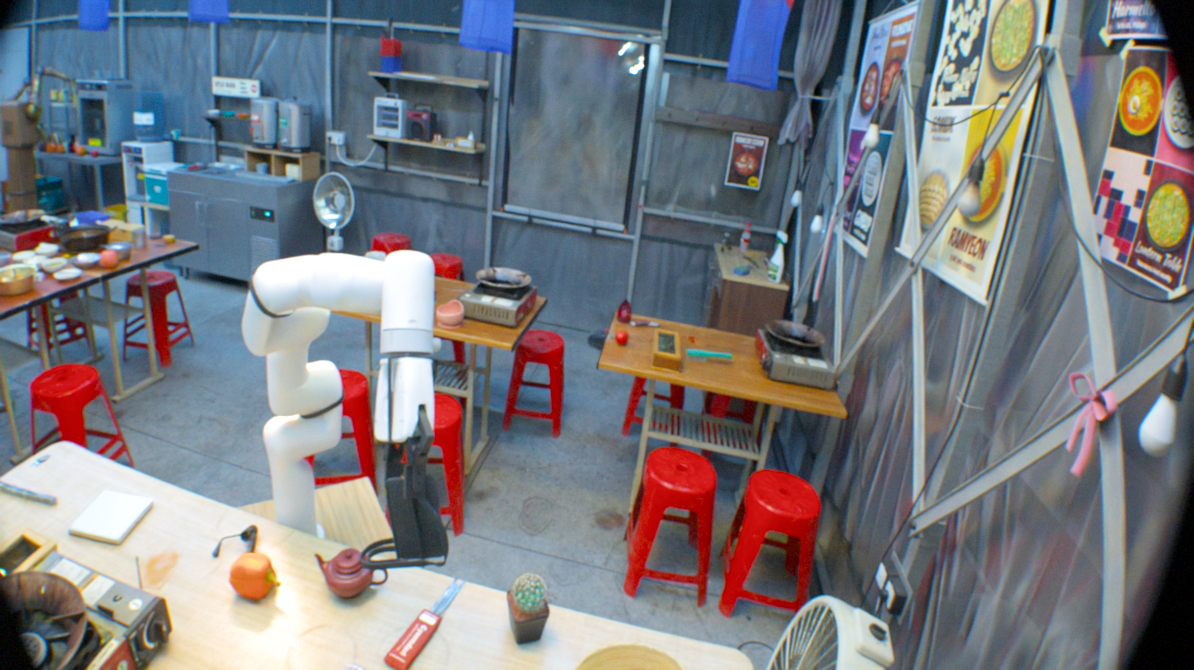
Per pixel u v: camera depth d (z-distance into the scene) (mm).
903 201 2786
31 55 5003
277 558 1150
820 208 2858
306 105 4337
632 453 3149
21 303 2020
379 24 4266
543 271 4638
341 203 4336
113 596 867
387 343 783
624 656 1019
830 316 3750
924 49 2004
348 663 961
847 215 2766
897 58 2316
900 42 2300
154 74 4793
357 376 2544
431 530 793
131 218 4751
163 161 4758
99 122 4591
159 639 878
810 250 3210
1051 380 2860
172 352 3432
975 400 1375
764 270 3631
